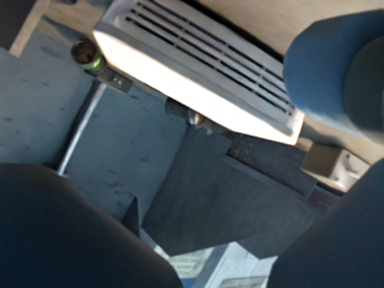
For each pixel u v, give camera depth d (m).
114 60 0.175
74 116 0.710
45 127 0.672
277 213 0.685
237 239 0.729
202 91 0.127
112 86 0.652
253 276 1.787
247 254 1.614
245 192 0.762
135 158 0.871
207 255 1.298
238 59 0.127
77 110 0.710
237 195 0.774
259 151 0.375
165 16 0.120
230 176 0.809
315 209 1.183
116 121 0.791
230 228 0.753
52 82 0.649
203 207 0.832
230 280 1.580
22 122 0.634
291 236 1.209
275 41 0.123
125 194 0.891
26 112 0.633
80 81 0.691
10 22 0.192
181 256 1.176
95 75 0.626
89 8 0.224
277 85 0.133
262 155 0.373
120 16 0.115
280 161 0.363
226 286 1.576
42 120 0.663
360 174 0.225
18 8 0.192
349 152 0.247
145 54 0.118
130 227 0.879
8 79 0.586
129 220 0.892
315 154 0.272
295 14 0.095
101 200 0.842
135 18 0.117
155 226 0.926
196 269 1.281
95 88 0.722
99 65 0.433
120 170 0.851
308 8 0.088
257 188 0.743
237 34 0.131
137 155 0.873
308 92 0.056
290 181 0.355
